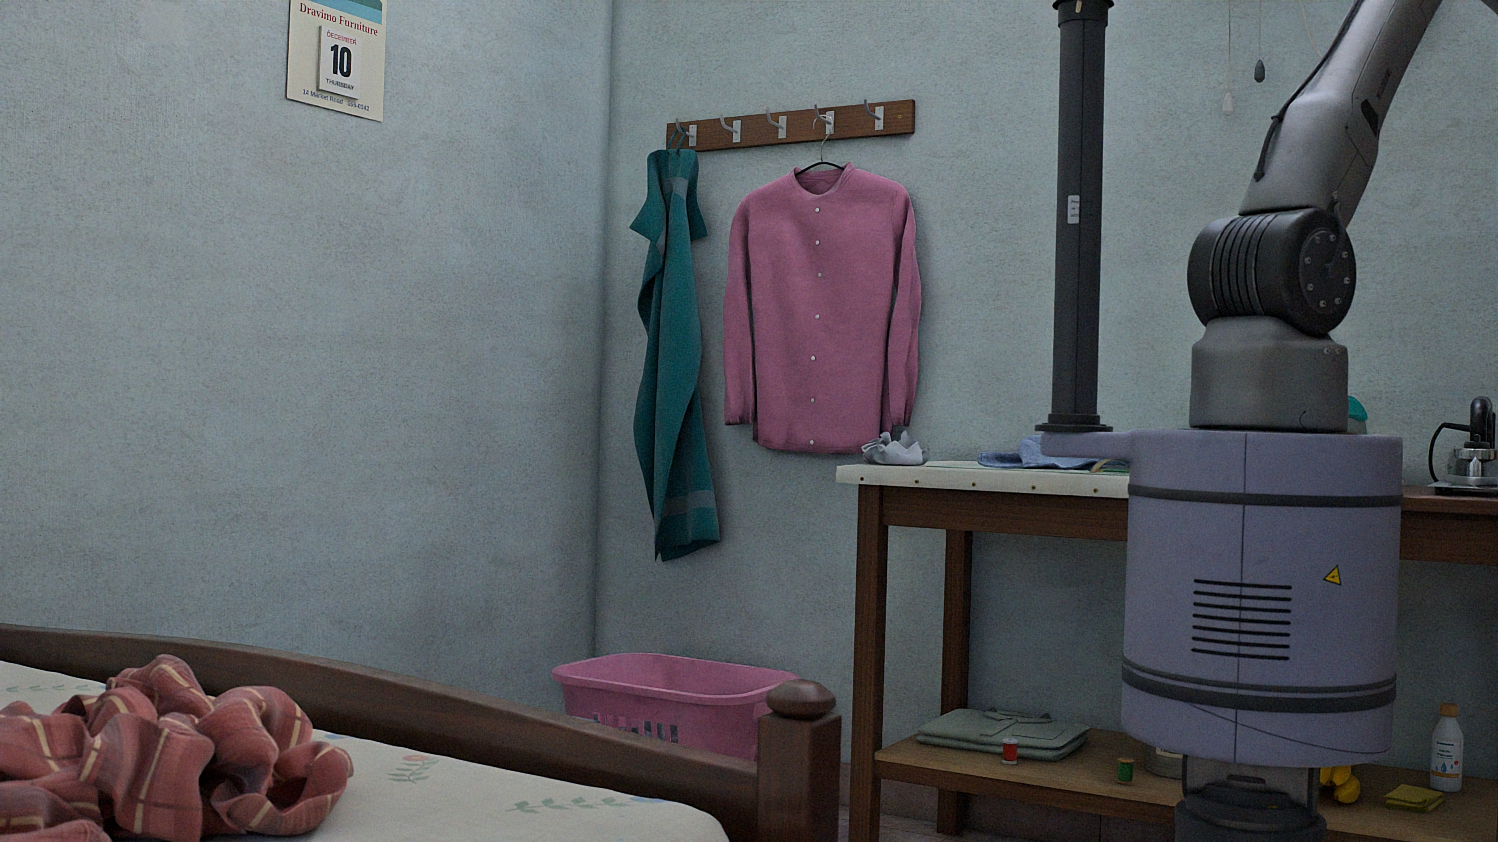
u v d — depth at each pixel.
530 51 3.251
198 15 2.460
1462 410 2.522
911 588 3.086
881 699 2.607
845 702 3.167
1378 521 1.414
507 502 3.226
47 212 2.223
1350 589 1.398
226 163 2.525
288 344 2.663
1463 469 2.176
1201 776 1.519
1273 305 1.491
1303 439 1.390
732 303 3.246
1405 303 2.574
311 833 1.183
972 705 3.010
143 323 2.385
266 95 2.598
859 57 3.160
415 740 1.572
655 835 1.225
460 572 3.095
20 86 2.174
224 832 1.153
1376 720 1.422
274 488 2.642
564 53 3.359
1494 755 2.488
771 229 3.194
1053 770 2.477
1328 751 1.395
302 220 2.683
